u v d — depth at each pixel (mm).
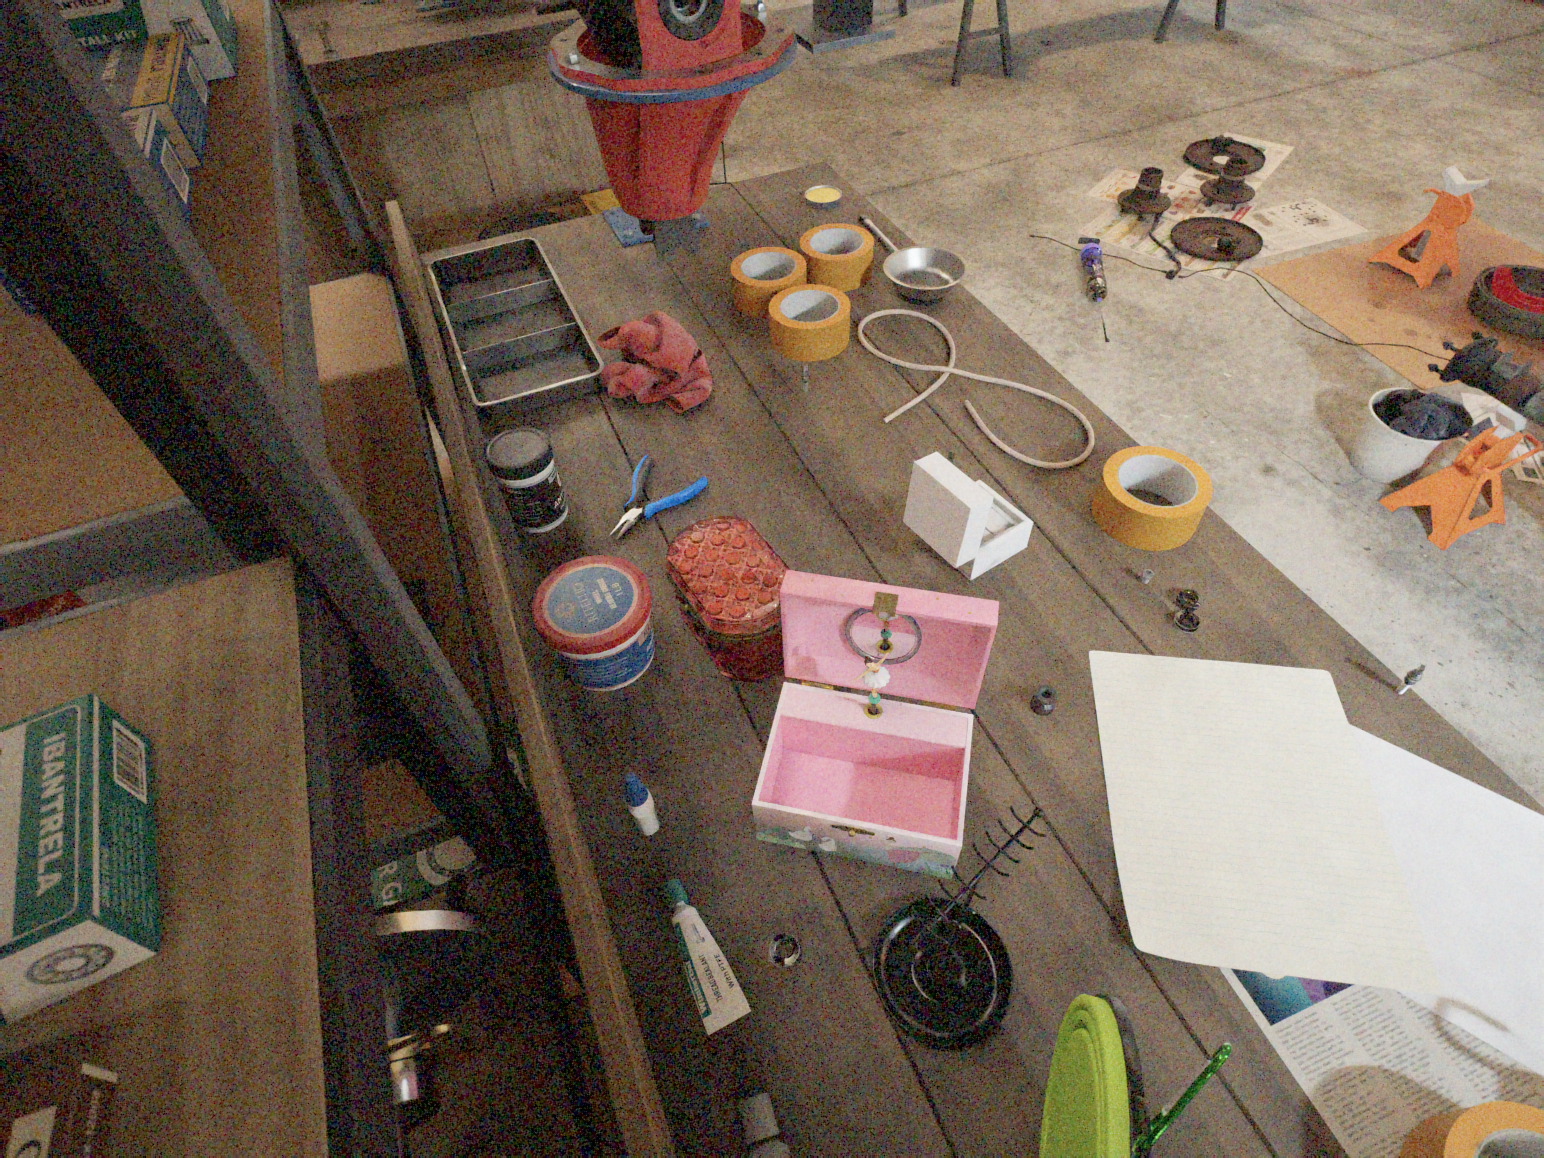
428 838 716
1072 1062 490
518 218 2712
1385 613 1884
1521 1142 509
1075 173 3358
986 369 1088
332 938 276
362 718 776
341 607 395
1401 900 632
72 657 356
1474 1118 502
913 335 1144
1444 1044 571
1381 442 2078
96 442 452
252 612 369
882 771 715
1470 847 658
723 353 1134
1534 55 3969
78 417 467
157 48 729
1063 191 3262
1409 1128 541
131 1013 263
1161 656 786
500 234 2704
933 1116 556
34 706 341
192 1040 257
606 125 1008
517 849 636
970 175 3383
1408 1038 574
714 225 1371
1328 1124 544
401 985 513
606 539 915
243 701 338
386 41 1986
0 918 248
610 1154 864
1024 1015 593
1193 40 4276
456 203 2812
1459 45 4090
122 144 320
